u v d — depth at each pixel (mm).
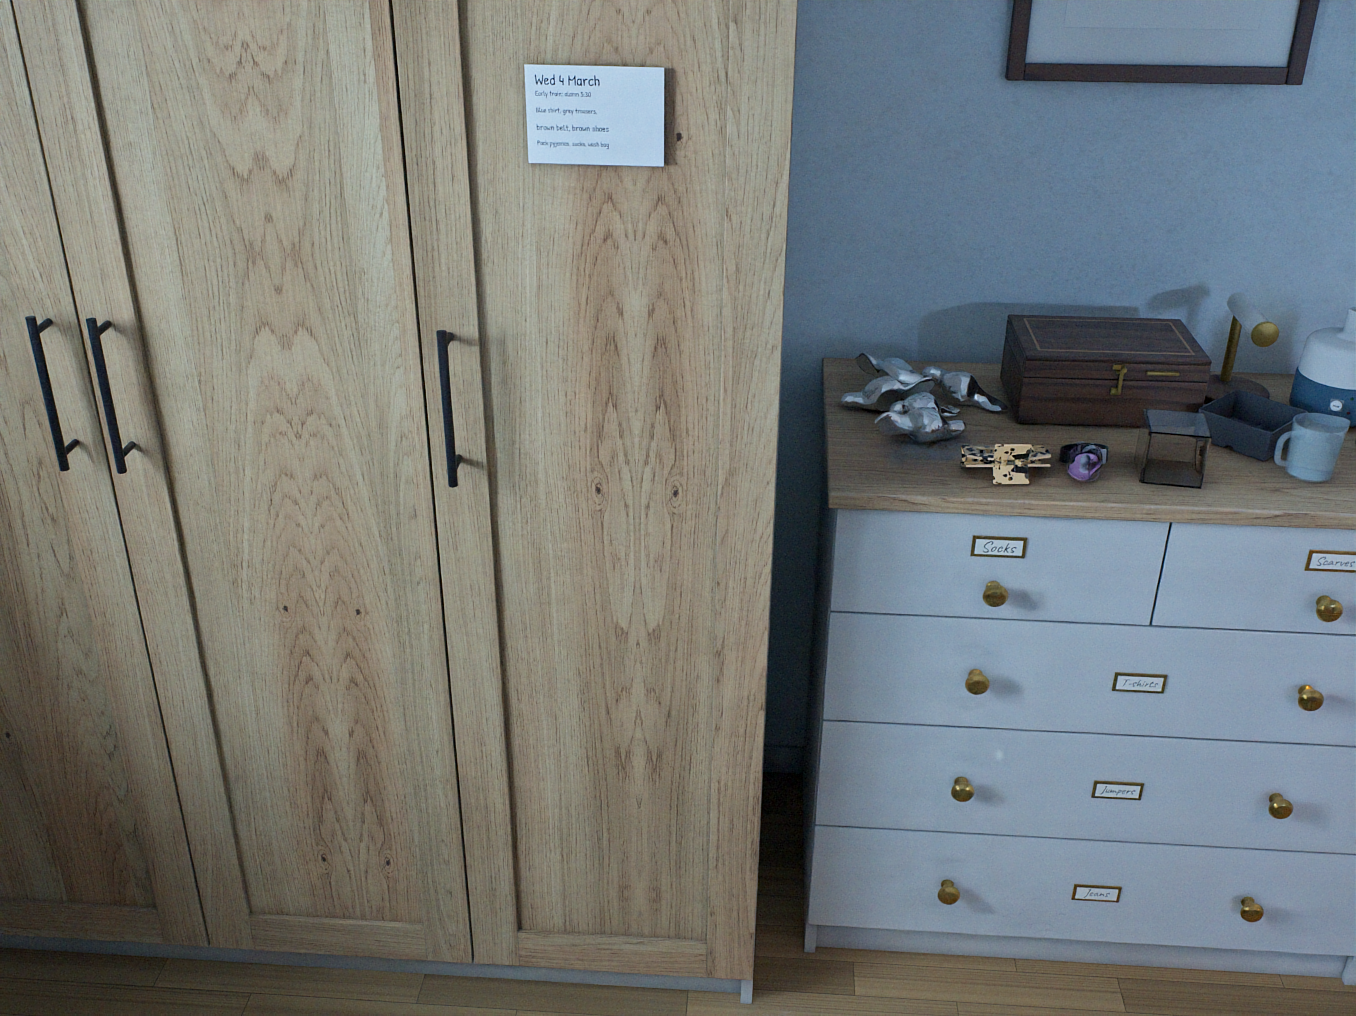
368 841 2028
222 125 1538
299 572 1813
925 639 1918
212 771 1975
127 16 1489
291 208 1578
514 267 1593
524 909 2070
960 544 1843
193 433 1726
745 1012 2134
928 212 2123
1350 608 1848
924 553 1854
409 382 1663
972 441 1949
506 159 1534
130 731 1951
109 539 1800
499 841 1999
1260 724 1946
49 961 2211
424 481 1726
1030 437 1962
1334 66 1982
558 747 1920
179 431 1726
